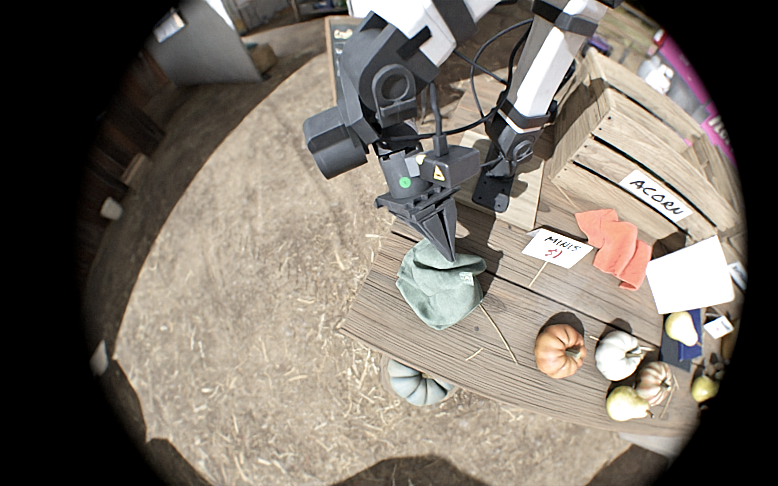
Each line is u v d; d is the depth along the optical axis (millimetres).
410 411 1042
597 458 839
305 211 1457
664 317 324
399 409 1047
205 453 875
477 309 358
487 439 969
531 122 255
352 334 349
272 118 1847
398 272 374
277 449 945
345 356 1147
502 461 914
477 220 412
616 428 263
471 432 989
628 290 354
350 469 921
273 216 1454
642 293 350
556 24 135
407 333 348
